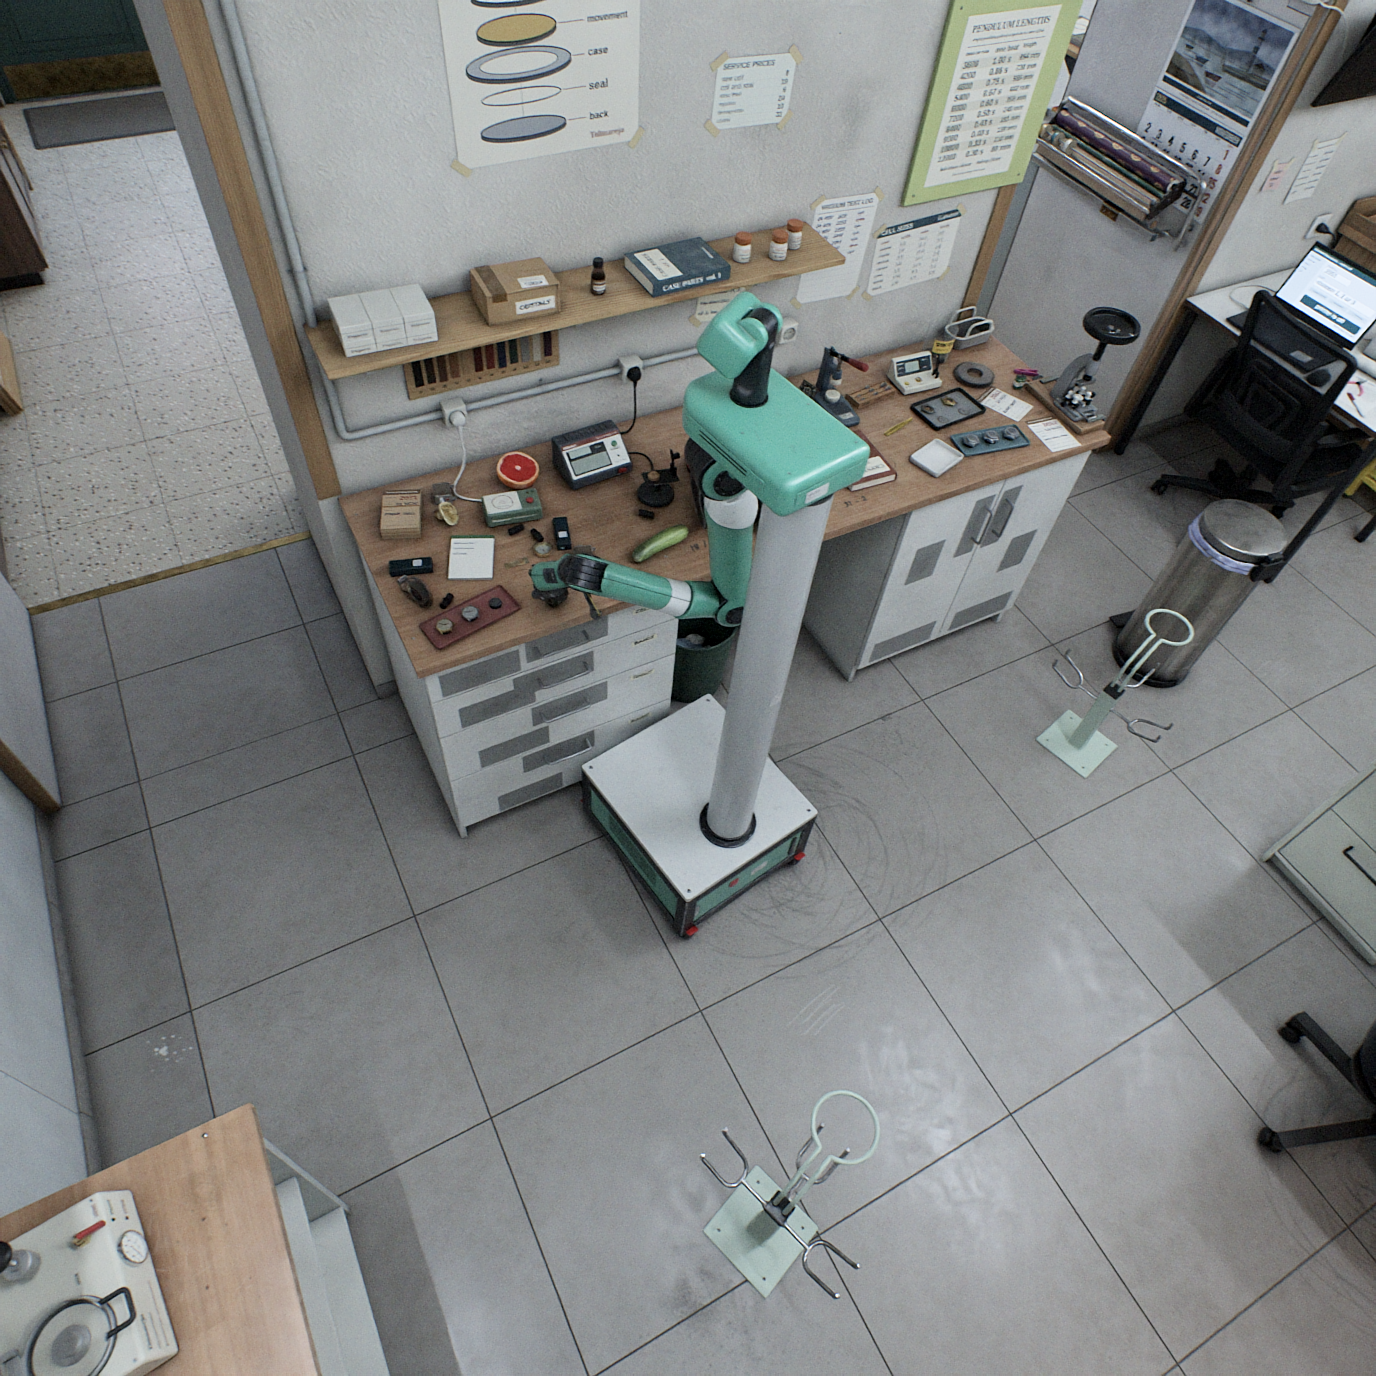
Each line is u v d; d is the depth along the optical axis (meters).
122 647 3.220
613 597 2.008
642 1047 2.537
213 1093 2.400
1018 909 2.853
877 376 2.974
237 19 1.649
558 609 2.301
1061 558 3.792
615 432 2.580
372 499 2.489
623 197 2.251
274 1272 1.446
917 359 2.936
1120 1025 2.659
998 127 2.601
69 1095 2.278
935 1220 2.333
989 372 3.000
